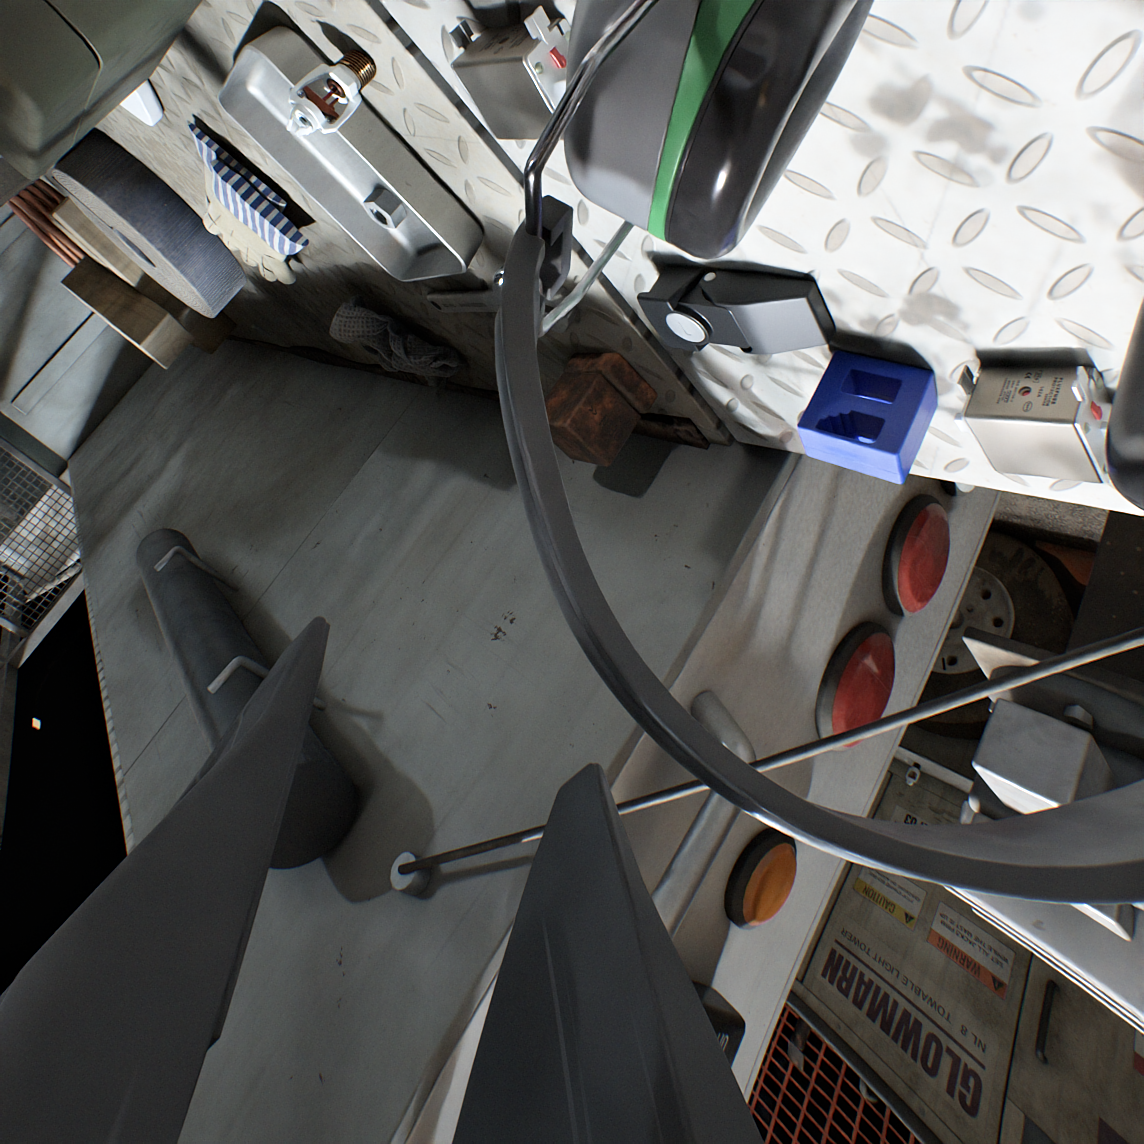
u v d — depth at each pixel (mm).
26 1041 60
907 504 612
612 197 186
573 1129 105
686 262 393
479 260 551
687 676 457
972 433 306
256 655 659
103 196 932
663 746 119
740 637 487
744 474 523
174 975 69
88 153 964
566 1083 110
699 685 465
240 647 659
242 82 520
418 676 582
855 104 250
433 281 644
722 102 148
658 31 150
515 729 485
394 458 870
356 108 451
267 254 787
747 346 379
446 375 767
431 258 564
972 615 1948
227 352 1802
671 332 407
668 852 457
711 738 108
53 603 2234
